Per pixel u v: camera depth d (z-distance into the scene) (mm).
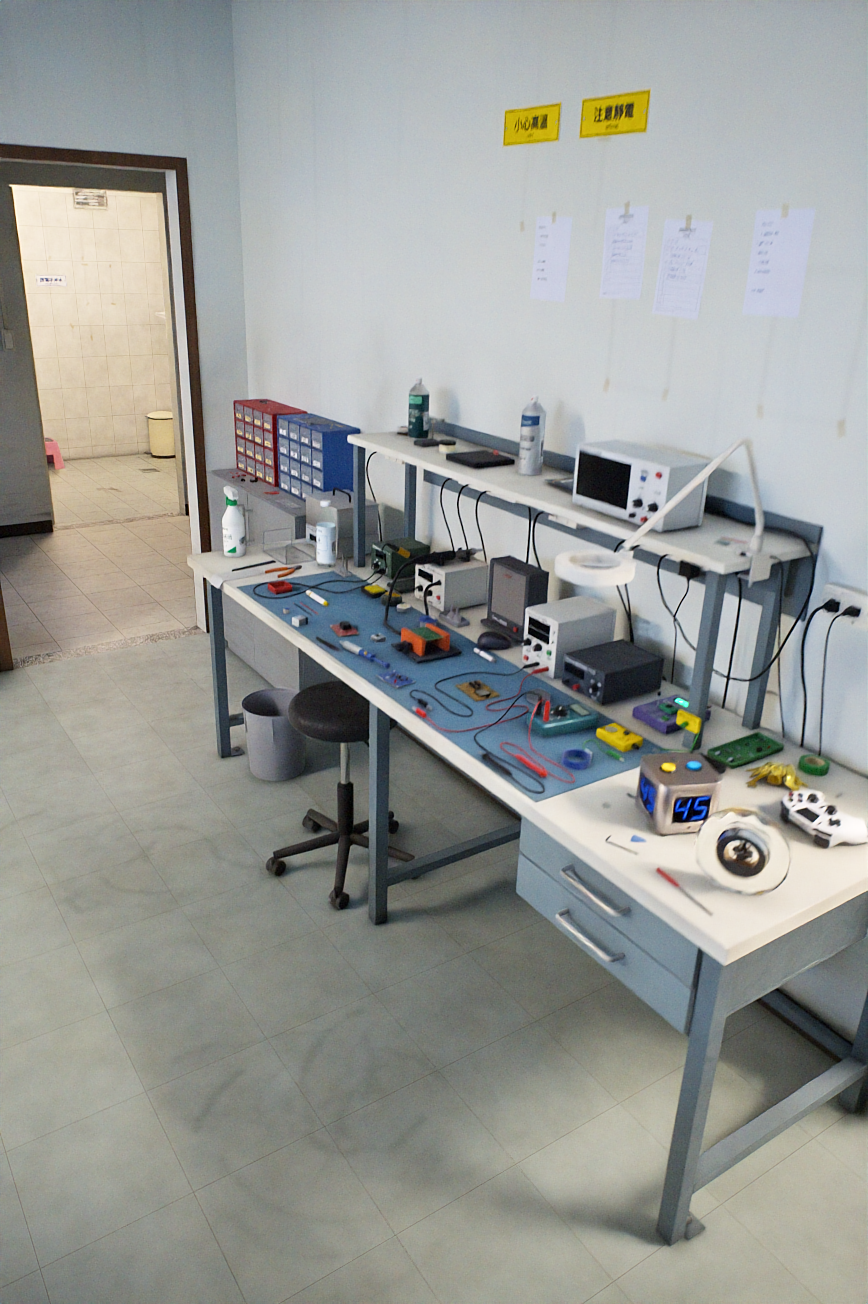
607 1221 1940
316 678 3913
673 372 2357
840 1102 2222
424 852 3103
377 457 3616
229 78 3975
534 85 2562
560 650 2439
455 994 2517
